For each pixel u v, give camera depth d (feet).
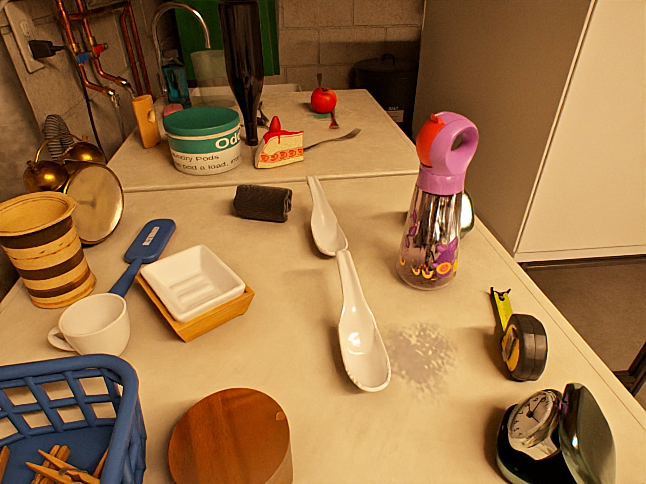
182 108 3.764
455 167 1.474
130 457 1.032
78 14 3.265
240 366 1.431
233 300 1.537
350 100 4.228
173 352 1.486
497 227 3.302
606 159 2.696
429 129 1.418
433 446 1.187
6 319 1.635
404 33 8.066
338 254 1.602
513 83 2.949
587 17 2.213
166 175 2.751
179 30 5.890
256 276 1.846
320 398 1.322
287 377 1.391
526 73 2.785
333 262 1.927
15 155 2.131
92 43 3.628
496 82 3.181
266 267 1.900
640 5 2.186
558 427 0.992
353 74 8.381
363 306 1.463
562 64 2.425
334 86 8.468
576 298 6.362
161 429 1.239
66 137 2.983
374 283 1.797
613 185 2.816
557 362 1.432
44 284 1.614
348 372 1.301
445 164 1.427
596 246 3.113
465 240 2.068
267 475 0.925
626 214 2.968
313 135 3.369
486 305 1.674
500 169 3.201
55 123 2.810
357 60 8.236
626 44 2.293
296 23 7.735
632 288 6.543
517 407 1.231
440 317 1.620
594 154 2.666
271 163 2.812
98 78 4.000
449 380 1.374
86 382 1.383
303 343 1.515
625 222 3.009
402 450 1.178
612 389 1.337
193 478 0.921
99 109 3.964
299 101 4.217
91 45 3.631
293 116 3.799
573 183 2.777
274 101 4.227
